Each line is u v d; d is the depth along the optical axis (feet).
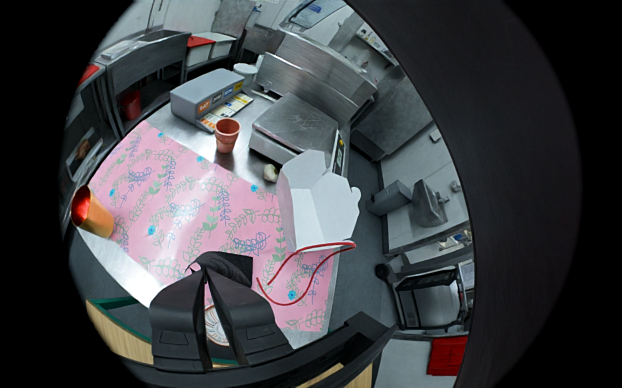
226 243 0.906
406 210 5.926
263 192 1.260
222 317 0.198
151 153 0.771
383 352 3.092
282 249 1.113
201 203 0.921
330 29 5.230
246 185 1.201
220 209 0.990
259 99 1.848
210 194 0.991
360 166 8.224
